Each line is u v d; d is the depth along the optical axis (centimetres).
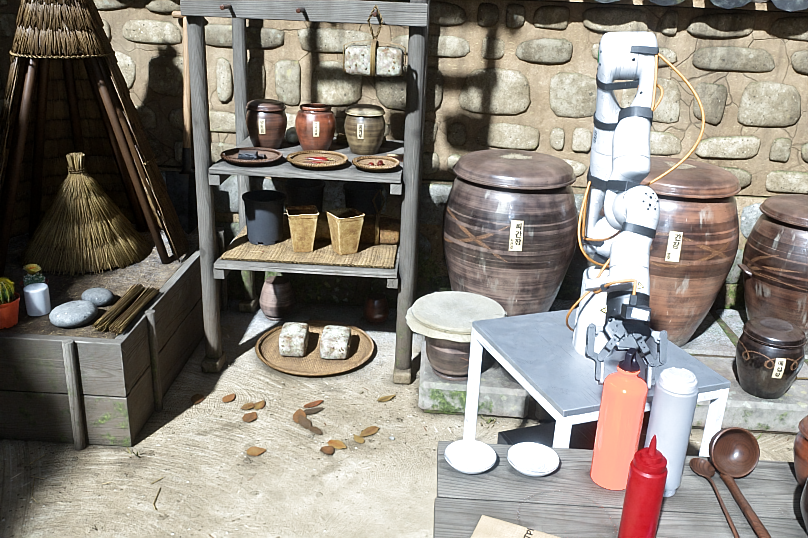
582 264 337.5
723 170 283.1
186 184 320.7
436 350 261.2
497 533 121.3
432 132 321.9
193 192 320.9
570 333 189.5
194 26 245.1
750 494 134.5
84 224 280.9
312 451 242.7
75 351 228.8
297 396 274.1
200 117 255.4
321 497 221.5
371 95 318.7
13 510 210.7
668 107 314.0
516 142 321.3
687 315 284.4
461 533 121.8
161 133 328.2
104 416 236.5
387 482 229.4
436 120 321.2
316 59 314.4
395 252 287.2
